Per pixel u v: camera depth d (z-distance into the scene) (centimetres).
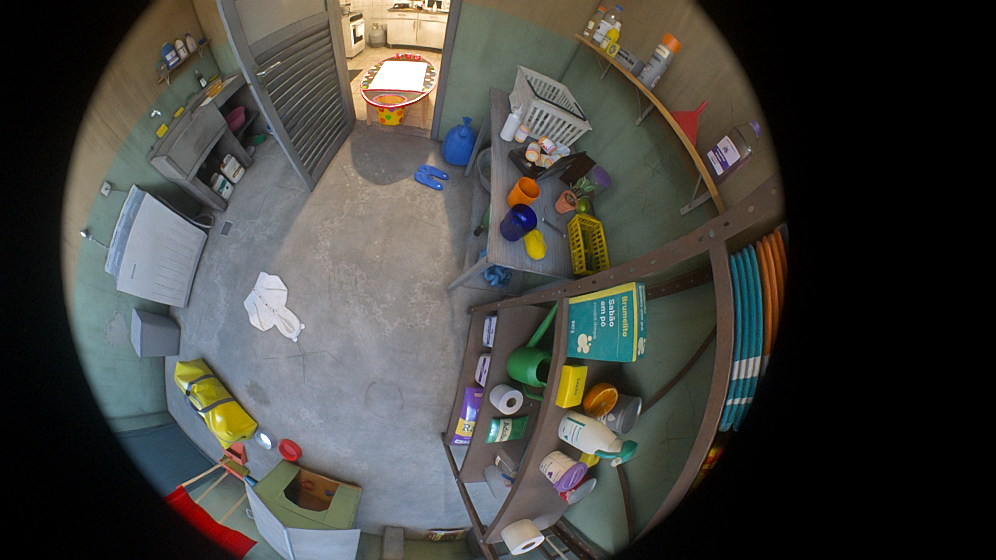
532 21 62.0
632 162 45.8
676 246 14.8
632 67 23.8
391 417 99.0
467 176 166.2
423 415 101.2
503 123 79.9
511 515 18.5
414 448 91.0
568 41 64.0
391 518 58.7
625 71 26.5
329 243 136.0
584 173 60.7
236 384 88.5
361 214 145.8
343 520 34.6
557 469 21.1
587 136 72.8
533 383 55.6
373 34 246.6
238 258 123.9
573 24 51.6
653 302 32.8
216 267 118.1
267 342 106.3
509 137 73.2
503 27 72.6
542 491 21.9
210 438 55.7
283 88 77.4
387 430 95.1
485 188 131.7
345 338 115.2
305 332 113.2
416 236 143.2
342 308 121.7
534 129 73.9
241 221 135.0
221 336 99.7
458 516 61.8
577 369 33.5
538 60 85.8
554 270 56.6
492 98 88.1
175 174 72.0
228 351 96.9
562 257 58.4
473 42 88.1
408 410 101.9
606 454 13.4
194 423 55.3
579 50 64.1
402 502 68.6
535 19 60.0
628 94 40.2
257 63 50.6
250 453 64.7
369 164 162.8
